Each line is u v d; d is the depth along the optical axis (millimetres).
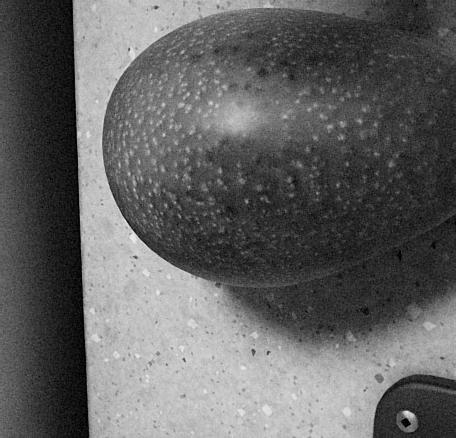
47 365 335
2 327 311
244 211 195
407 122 187
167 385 302
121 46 284
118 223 299
